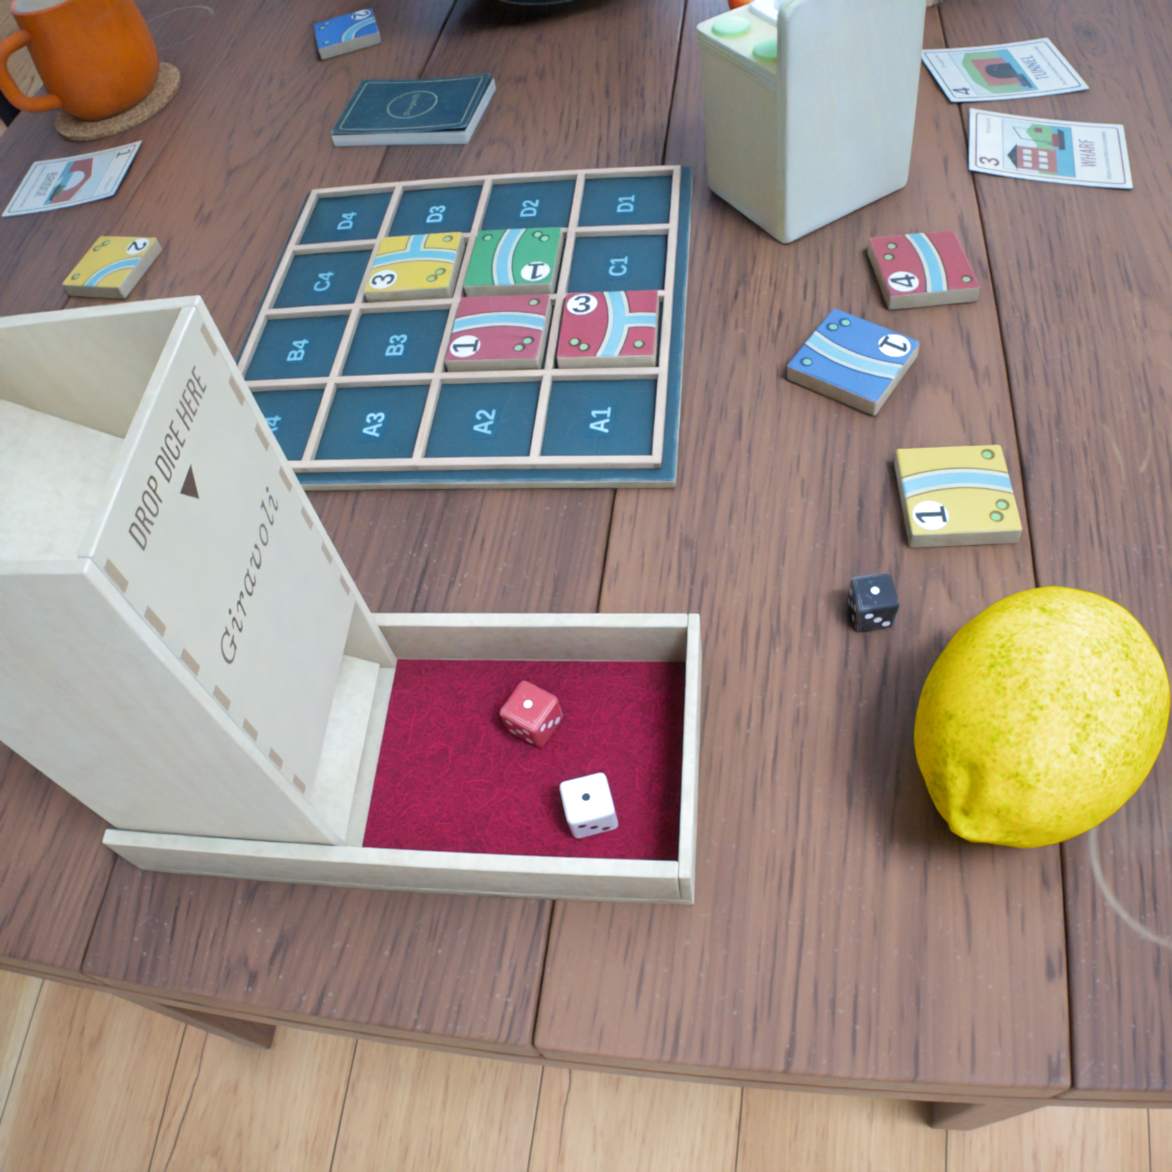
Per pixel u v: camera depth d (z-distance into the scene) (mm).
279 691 298
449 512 446
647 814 355
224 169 627
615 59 635
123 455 222
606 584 415
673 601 407
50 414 286
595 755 369
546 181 559
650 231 519
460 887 345
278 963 348
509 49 660
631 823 354
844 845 345
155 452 231
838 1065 306
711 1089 971
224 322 540
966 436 432
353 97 632
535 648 387
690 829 325
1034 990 309
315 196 576
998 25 612
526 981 334
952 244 485
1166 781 339
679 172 541
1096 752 283
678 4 668
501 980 335
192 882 368
